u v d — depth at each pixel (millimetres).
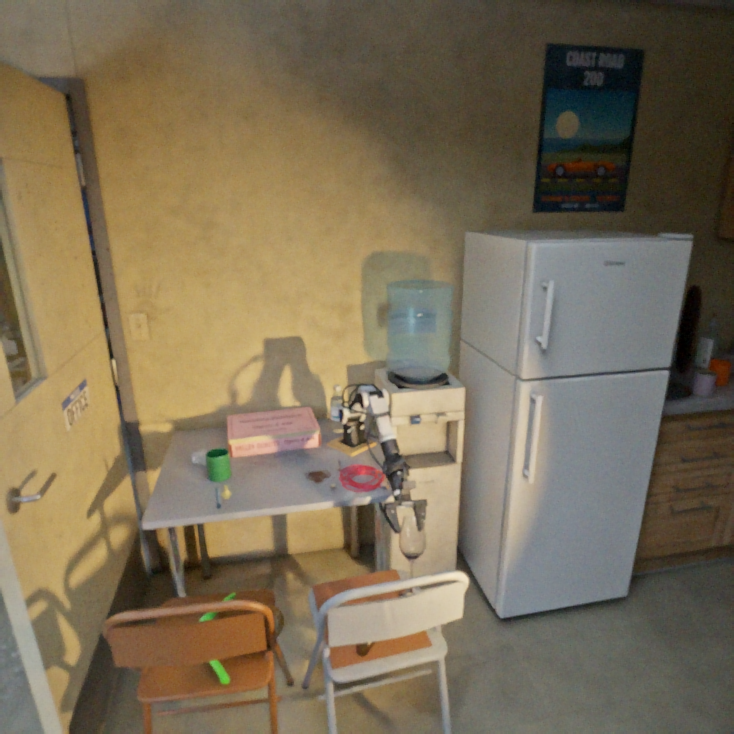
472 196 2227
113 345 2117
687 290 2584
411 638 1529
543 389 1835
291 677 1838
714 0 2088
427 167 2153
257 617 1260
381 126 2068
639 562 2416
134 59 1836
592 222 2372
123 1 1777
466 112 2114
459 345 2433
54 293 1607
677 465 2189
